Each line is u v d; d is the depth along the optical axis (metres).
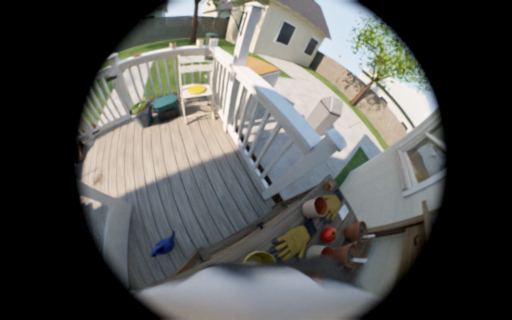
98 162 0.701
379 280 0.185
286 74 3.973
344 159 2.247
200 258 0.658
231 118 1.405
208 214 1.036
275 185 0.992
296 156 1.786
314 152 0.574
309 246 0.382
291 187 1.484
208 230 0.960
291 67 5.260
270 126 1.945
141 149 1.060
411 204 0.335
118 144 0.936
